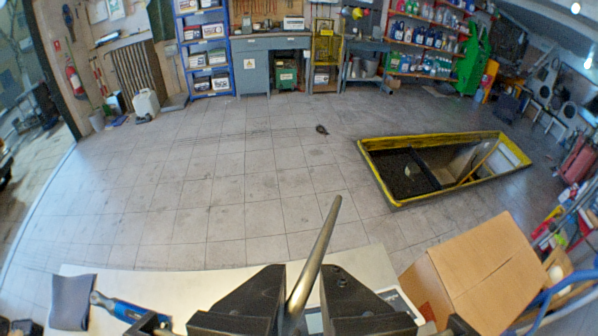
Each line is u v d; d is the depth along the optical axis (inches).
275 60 104.10
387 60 109.51
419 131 93.45
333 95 115.28
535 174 73.87
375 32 112.62
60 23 50.92
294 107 103.21
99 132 87.66
